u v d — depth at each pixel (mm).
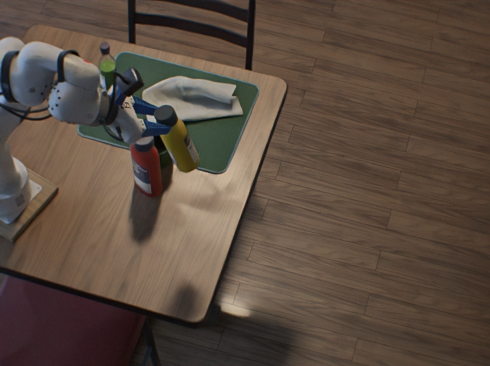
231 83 2566
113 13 3747
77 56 1851
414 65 3603
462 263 3128
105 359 2448
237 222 2330
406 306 3041
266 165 3343
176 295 2219
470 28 3716
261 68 3588
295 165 3343
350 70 3586
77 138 2468
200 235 2309
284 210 3241
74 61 1813
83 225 2323
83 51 2635
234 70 2597
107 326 2497
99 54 2629
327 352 2953
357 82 3554
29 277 2250
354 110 3480
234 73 2591
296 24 3715
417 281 3091
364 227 3205
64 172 2409
